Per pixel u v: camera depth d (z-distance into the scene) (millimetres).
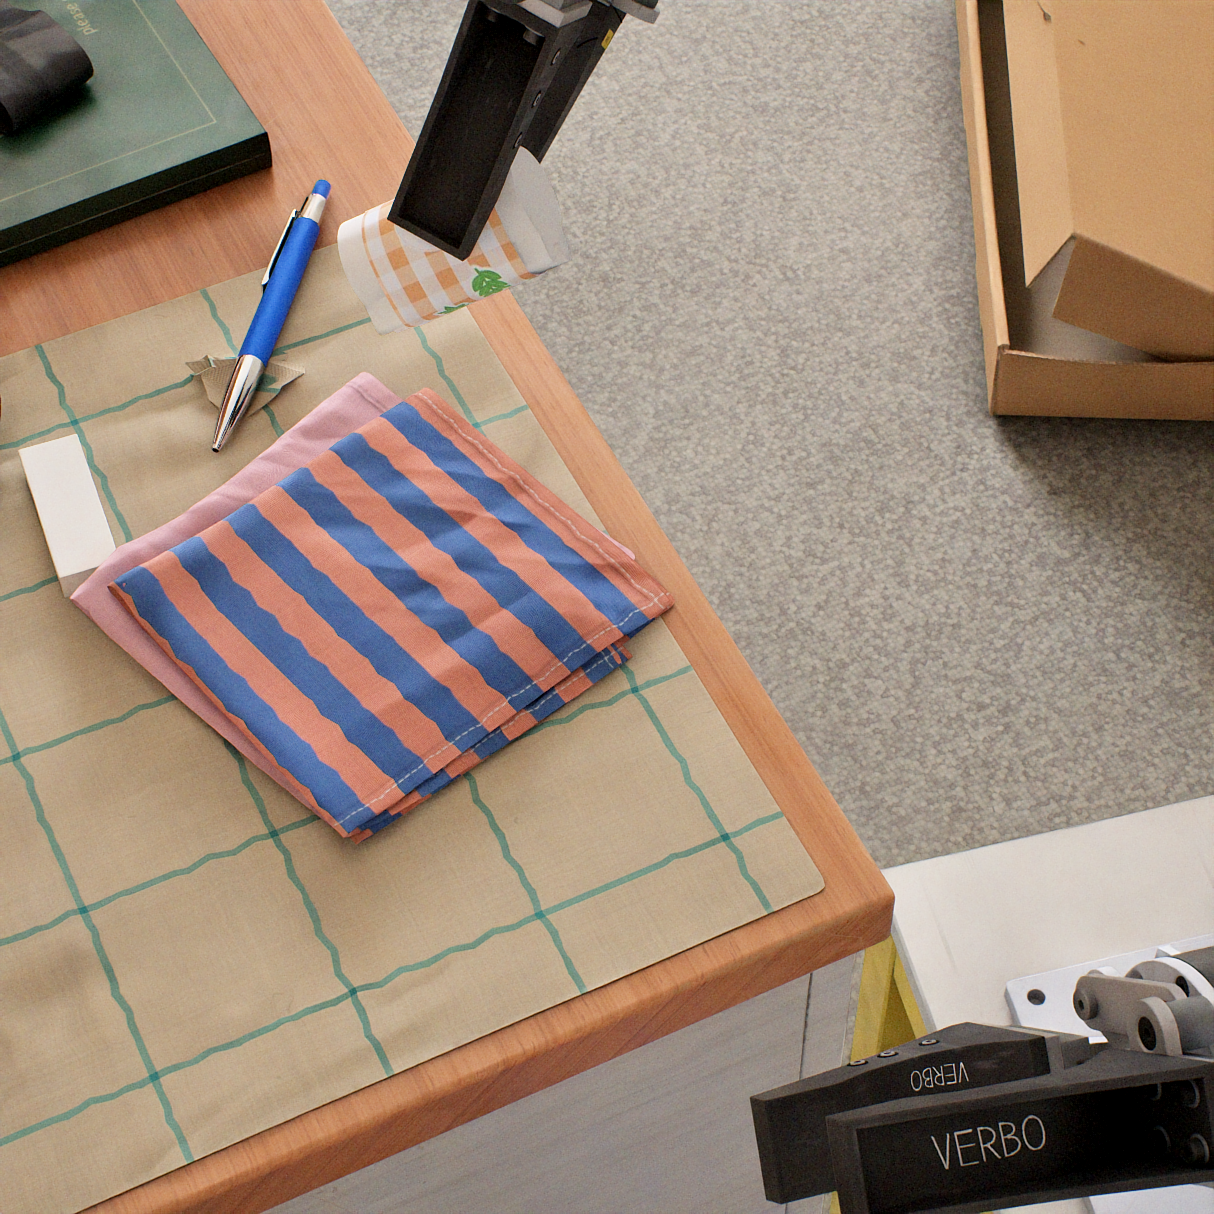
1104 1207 1257
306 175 1074
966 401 2198
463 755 901
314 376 1007
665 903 872
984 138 2256
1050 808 1963
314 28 1127
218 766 905
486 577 941
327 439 984
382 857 883
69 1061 839
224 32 1126
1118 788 1973
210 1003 851
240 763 906
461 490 966
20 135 1063
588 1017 848
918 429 2181
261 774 903
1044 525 2120
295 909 872
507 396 1003
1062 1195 616
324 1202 880
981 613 2069
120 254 1049
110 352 1017
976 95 2287
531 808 894
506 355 1016
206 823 891
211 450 988
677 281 2281
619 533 964
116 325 1025
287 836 888
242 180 1073
